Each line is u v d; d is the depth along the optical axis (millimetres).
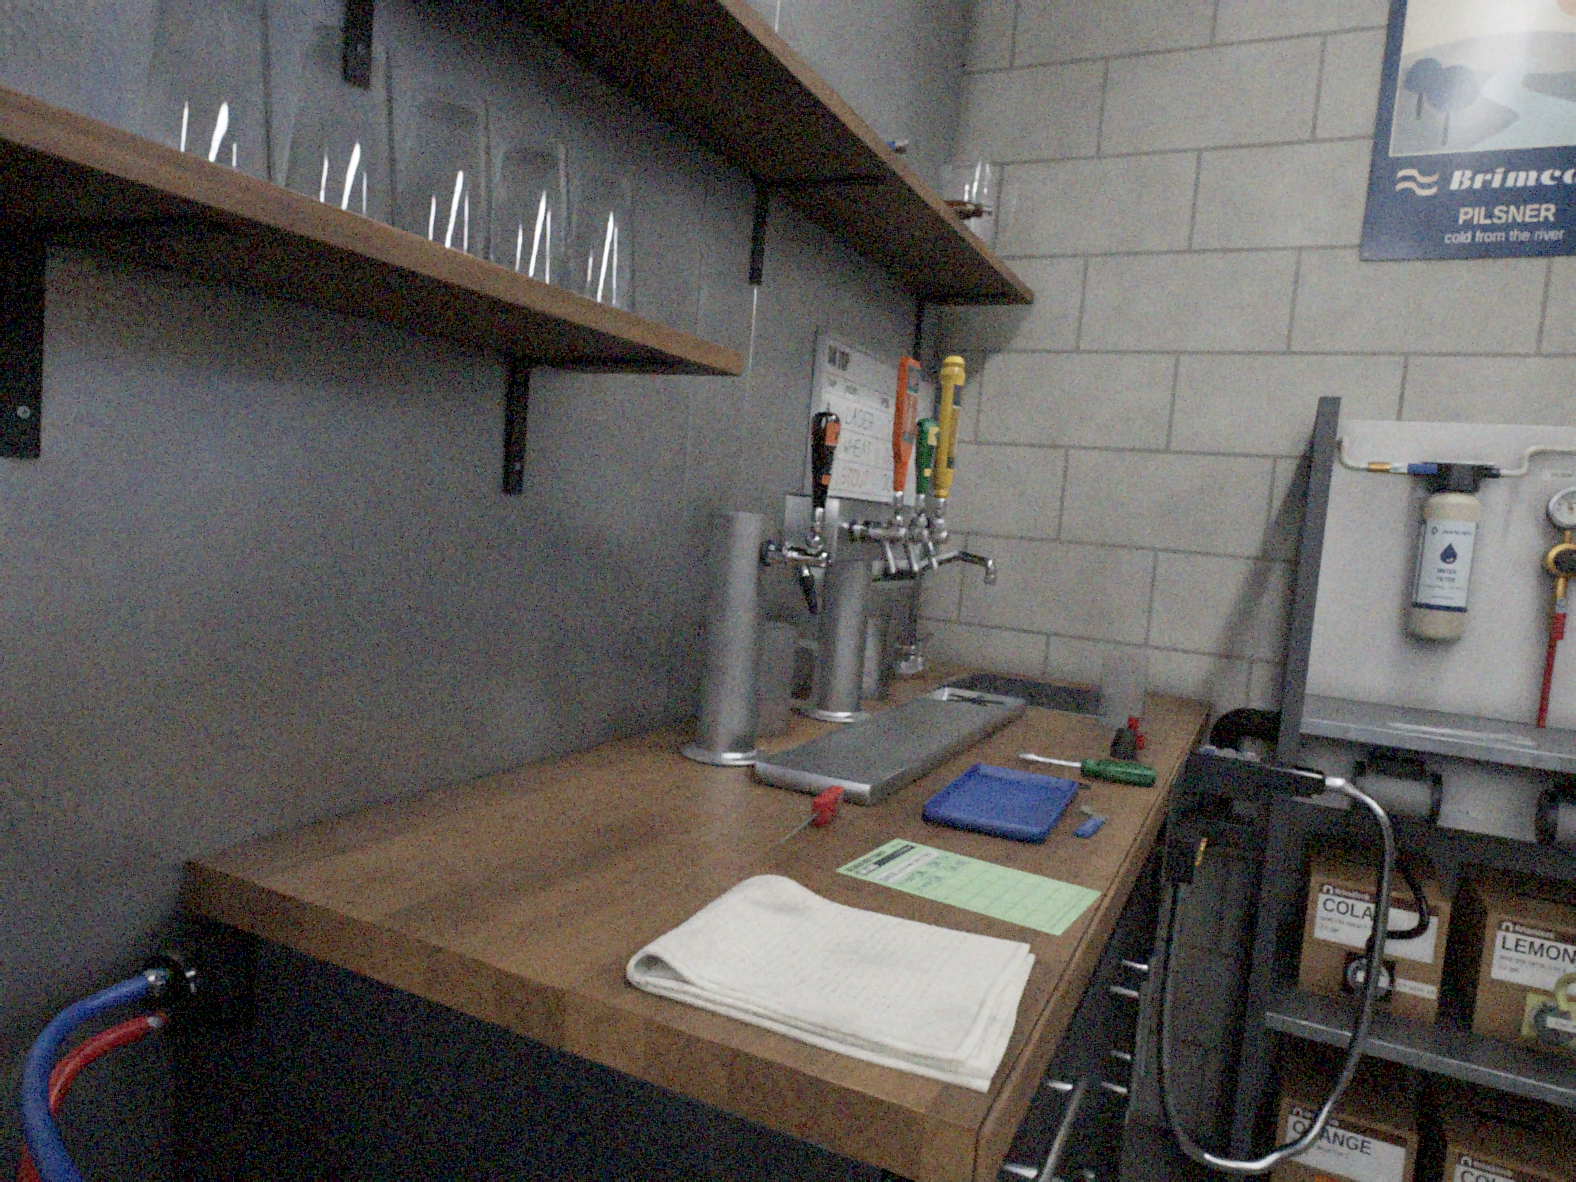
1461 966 1792
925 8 2074
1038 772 1374
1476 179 1899
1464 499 1710
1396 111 1951
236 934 836
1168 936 1469
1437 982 1674
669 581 1443
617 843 955
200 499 813
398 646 1012
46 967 746
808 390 1778
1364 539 1857
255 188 589
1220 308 2097
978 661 2339
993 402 2306
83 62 704
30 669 715
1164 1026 1471
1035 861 1003
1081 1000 1104
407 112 953
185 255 705
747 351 1572
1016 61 2261
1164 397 2149
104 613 756
